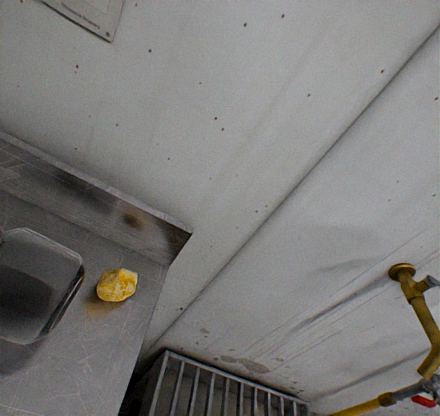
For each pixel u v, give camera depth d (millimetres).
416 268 533
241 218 505
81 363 339
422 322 447
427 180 423
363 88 358
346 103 371
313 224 496
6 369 298
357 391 868
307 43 335
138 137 432
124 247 490
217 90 379
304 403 891
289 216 491
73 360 337
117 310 408
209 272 601
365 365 767
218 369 870
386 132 388
